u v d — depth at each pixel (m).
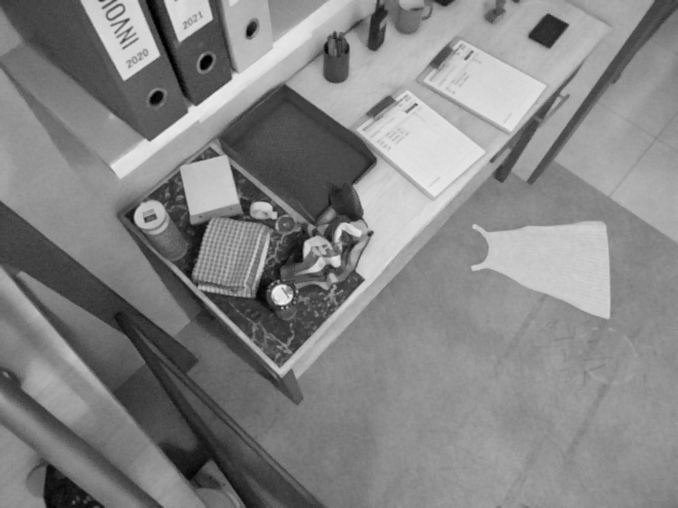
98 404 0.725
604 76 1.690
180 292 1.817
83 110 0.733
